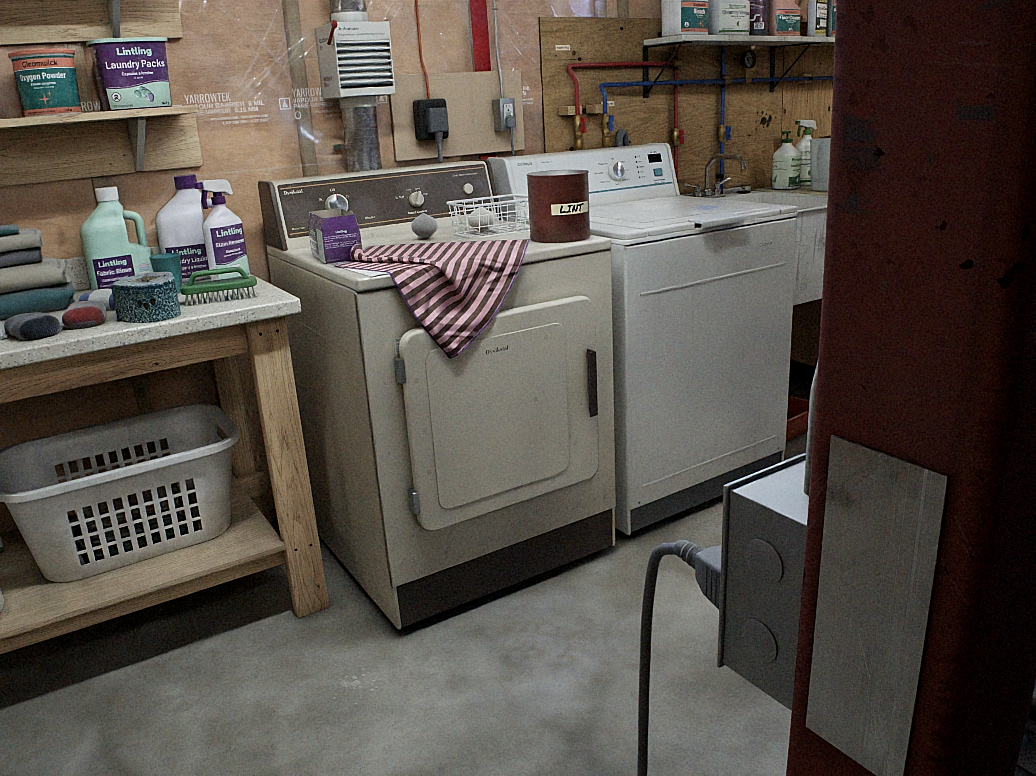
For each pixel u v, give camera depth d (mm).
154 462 1913
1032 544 292
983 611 283
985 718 310
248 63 2271
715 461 2530
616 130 2988
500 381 1953
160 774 1630
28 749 1706
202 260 2172
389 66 2332
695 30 2803
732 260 2357
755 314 2468
